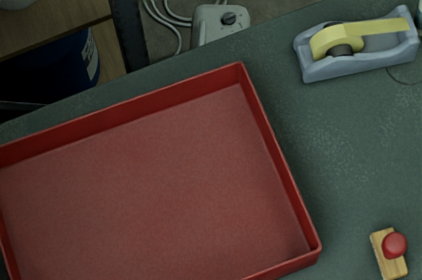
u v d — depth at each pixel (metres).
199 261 1.093
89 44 1.770
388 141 1.146
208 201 1.120
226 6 1.823
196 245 1.100
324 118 1.160
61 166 1.142
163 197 1.123
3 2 1.484
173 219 1.113
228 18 1.791
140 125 1.159
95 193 1.127
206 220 1.111
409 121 1.156
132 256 1.097
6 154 1.113
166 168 1.137
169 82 1.184
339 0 1.223
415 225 1.105
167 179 1.132
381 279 1.082
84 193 1.128
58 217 1.117
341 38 1.122
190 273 1.087
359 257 1.093
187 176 1.132
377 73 1.181
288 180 1.083
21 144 1.104
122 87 1.183
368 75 1.181
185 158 1.141
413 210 1.112
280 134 1.154
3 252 1.042
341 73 1.169
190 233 1.106
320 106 1.166
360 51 1.169
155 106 1.148
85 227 1.112
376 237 1.080
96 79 1.885
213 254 1.095
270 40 1.203
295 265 1.054
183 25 2.067
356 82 1.177
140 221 1.113
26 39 1.486
